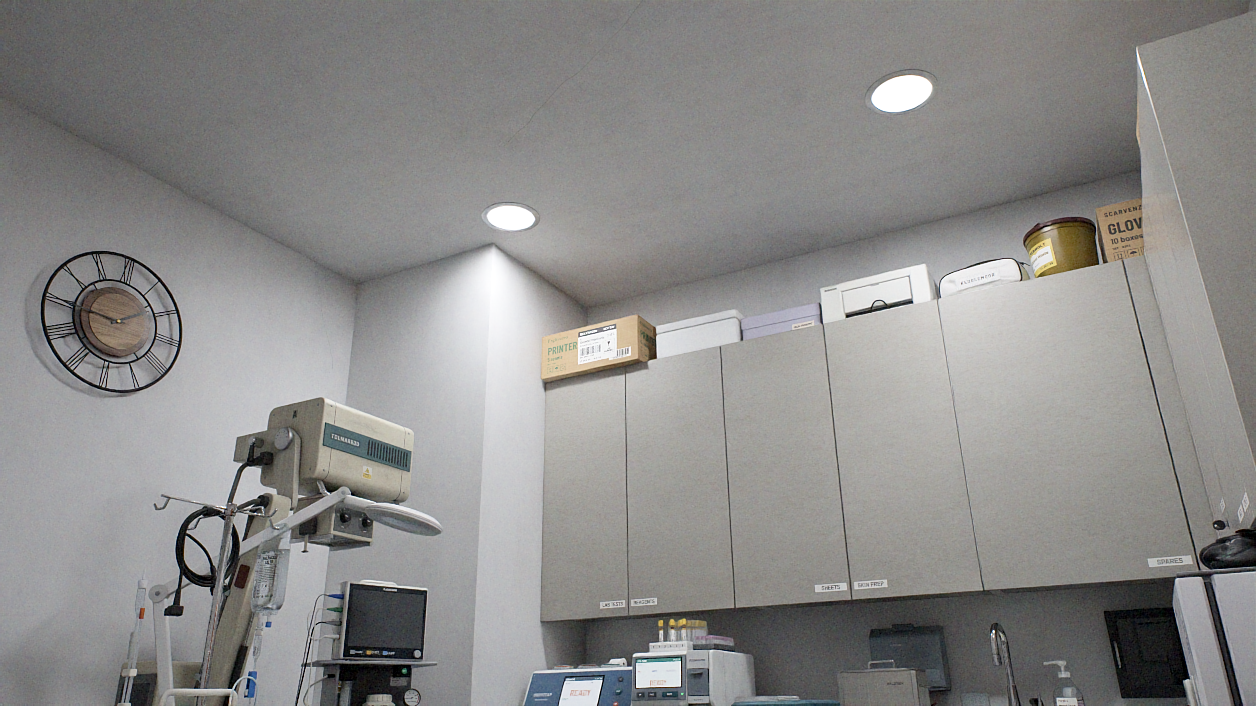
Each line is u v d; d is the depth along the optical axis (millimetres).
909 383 3131
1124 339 2839
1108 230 3023
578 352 3835
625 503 3532
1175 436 2683
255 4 2501
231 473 3333
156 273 3220
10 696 2548
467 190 3401
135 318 3082
